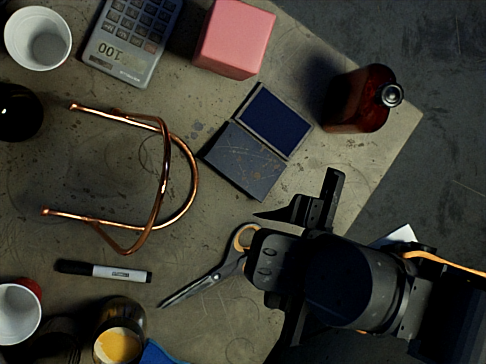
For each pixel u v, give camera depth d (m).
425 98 1.783
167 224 0.918
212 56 0.748
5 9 0.877
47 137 0.898
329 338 1.058
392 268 0.450
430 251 0.869
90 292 0.923
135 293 0.934
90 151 0.909
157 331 0.944
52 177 0.903
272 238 0.484
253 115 0.933
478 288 0.438
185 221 0.939
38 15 0.806
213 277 0.937
